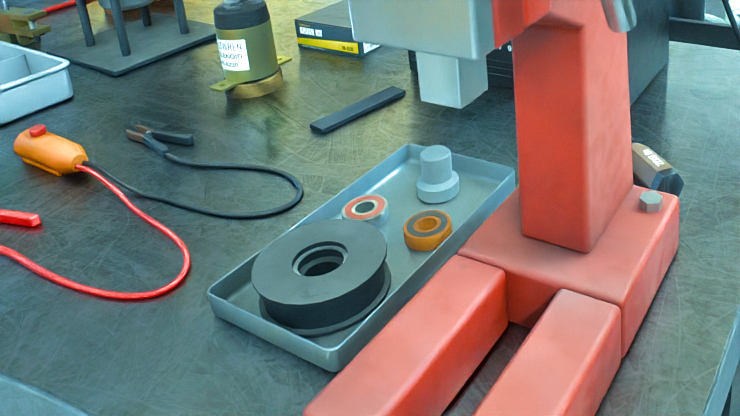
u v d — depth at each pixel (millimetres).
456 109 799
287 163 693
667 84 850
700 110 780
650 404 409
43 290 509
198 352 449
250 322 460
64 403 419
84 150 683
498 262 466
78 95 860
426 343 397
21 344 461
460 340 413
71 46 1017
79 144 733
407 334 404
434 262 521
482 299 435
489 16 295
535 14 336
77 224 589
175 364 438
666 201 528
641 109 786
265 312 478
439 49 298
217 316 483
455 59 319
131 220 597
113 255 548
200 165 686
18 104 790
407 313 421
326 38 984
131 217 601
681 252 545
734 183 637
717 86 842
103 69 930
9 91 780
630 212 515
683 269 526
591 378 385
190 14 1185
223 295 494
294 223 595
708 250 547
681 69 895
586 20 417
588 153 446
